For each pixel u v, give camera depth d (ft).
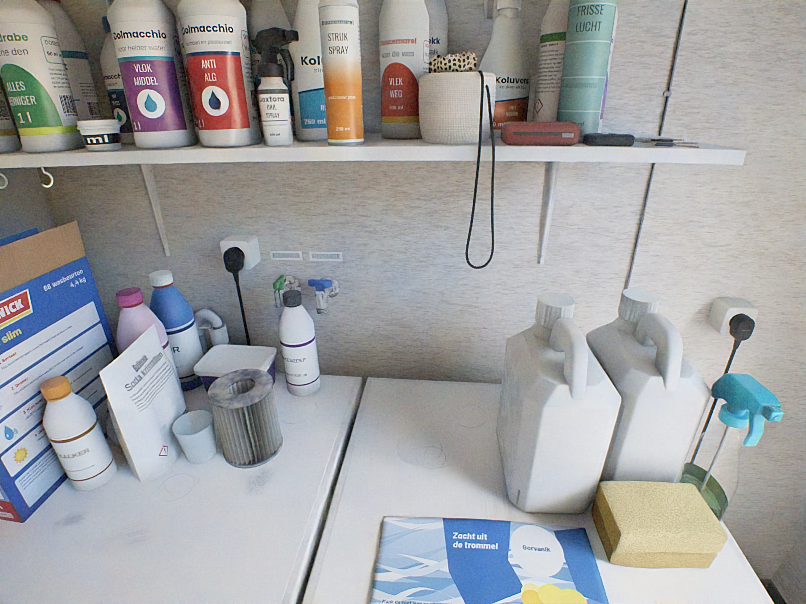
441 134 1.784
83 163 1.935
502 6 1.917
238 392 2.394
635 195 2.664
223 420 2.211
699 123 2.448
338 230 2.977
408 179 2.777
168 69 1.824
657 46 2.309
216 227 3.064
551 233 2.826
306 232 3.008
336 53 1.669
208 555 1.859
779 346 2.988
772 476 3.498
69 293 2.248
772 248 2.703
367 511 2.072
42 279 2.082
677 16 2.236
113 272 3.322
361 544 1.910
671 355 1.751
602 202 2.705
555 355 1.941
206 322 3.354
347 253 3.043
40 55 1.856
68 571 1.774
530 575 1.754
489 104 1.703
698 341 3.041
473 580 1.744
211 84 1.760
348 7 1.614
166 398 2.309
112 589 1.709
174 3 2.469
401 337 3.291
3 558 1.816
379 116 2.630
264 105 1.793
